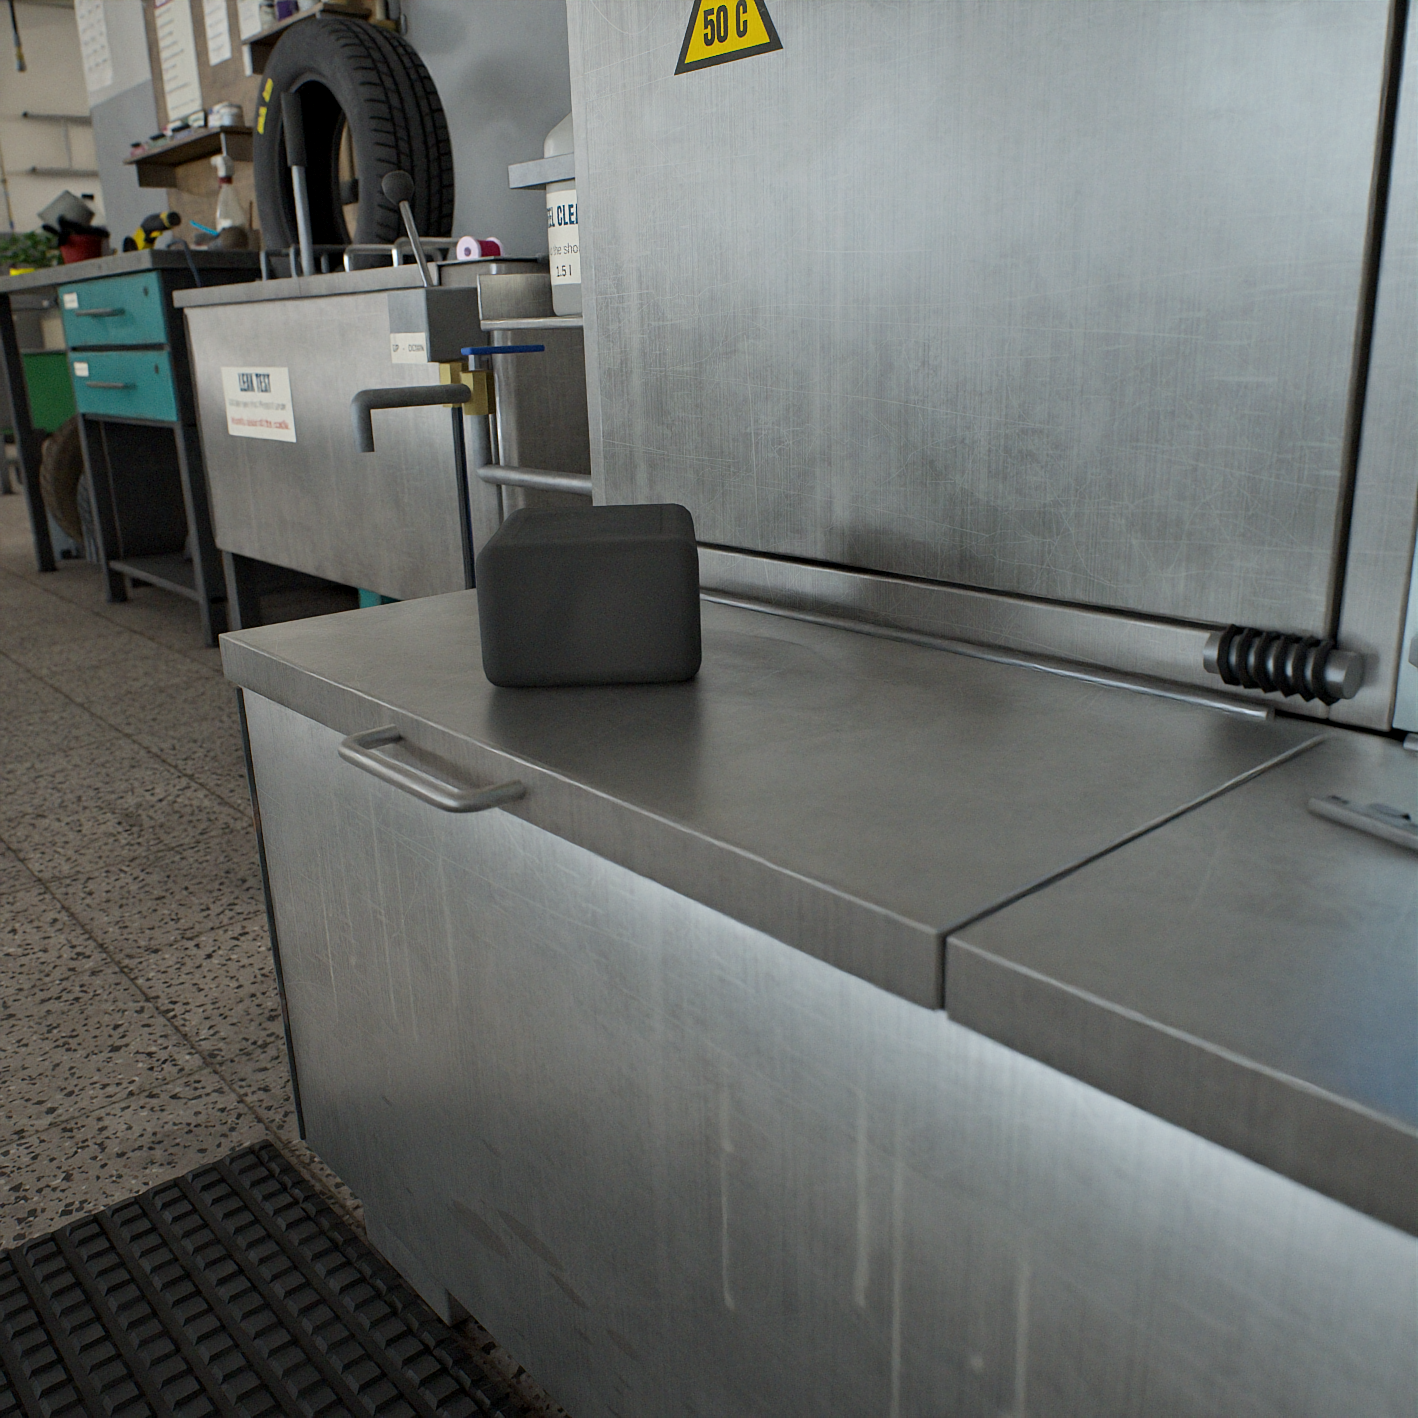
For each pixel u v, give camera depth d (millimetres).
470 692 697
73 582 3816
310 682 751
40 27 9160
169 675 2726
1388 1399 331
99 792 2031
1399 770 541
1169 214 621
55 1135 1153
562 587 674
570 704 670
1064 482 698
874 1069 457
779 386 845
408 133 2313
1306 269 578
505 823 622
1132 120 625
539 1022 639
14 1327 915
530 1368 739
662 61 862
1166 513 656
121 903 1627
